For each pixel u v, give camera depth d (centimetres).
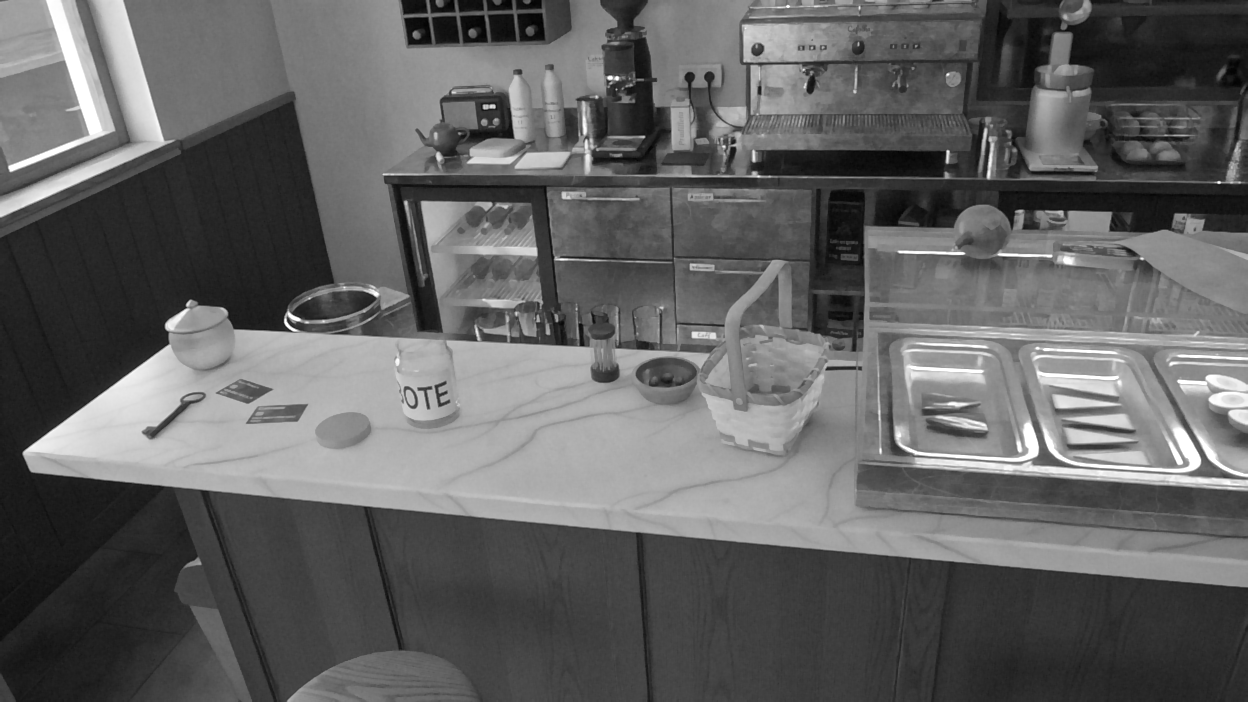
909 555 114.0
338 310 198.6
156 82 312.5
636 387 142.2
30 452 141.8
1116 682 147.8
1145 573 107.8
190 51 328.0
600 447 133.4
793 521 116.0
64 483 281.5
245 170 360.7
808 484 122.5
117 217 297.3
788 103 315.0
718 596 157.6
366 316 185.4
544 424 139.8
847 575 149.3
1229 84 309.5
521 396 147.6
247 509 173.2
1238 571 104.9
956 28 275.4
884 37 281.1
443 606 173.9
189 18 326.4
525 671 177.6
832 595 152.0
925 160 302.9
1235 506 105.5
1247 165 280.2
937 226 334.2
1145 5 288.0
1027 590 143.0
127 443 142.3
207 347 158.8
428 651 181.1
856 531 114.1
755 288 123.6
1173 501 106.9
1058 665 148.7
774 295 319.6
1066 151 290.5
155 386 158.3
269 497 170.3
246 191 362.0
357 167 399.5
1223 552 105.8
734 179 301.0
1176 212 276.5
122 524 305.3
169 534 300.7
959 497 113.1
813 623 155.8
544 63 359.7
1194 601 137.4
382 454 135.2
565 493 124.1
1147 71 313.3
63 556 281.6
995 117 331.2
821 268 334.5
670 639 165.0
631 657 167.6
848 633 155.2
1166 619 140.0
